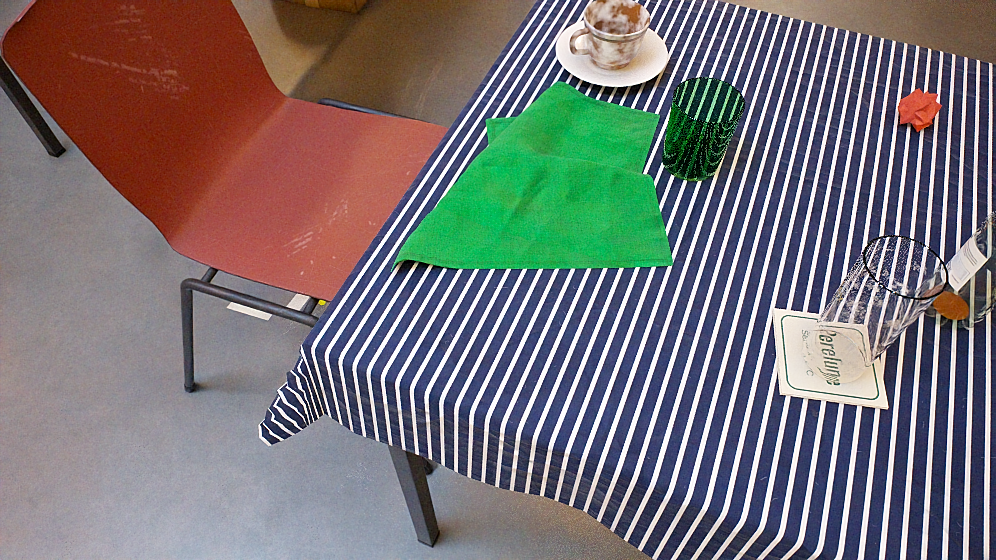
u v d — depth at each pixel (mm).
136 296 1579
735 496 564
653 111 841
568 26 944
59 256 1647
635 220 736
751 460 582
